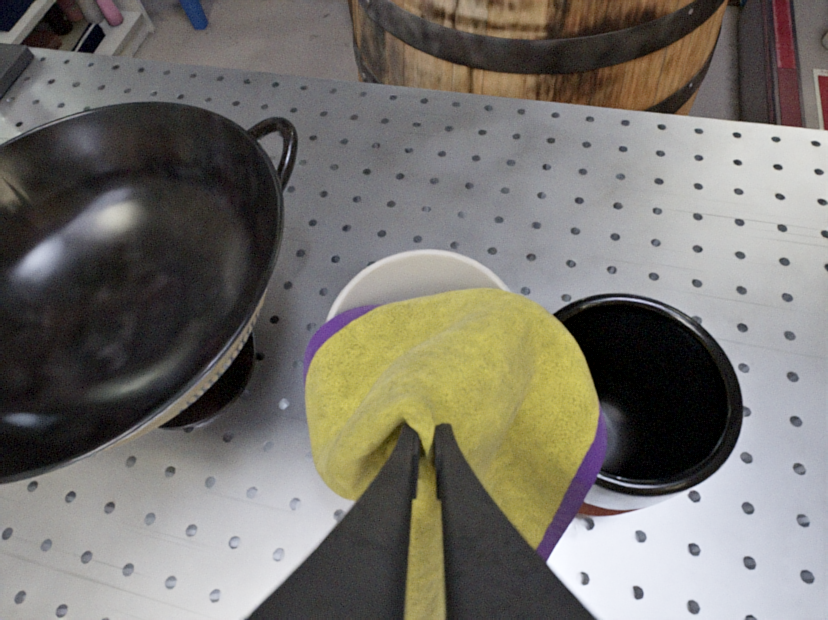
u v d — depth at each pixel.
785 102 1.291
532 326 0.199
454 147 0.395
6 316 0.277
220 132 0.270
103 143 0.290
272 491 0.292
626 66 0.729
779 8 1.443
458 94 0.419
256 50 1.890
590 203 0.362
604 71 0.726
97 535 0.289
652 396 0.269
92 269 0.298
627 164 0.375
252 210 0.267
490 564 0.074
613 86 0.750
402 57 0.800
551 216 0.360
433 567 0.170
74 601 0.275
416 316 0.226
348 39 1.877
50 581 0.281
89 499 0.298
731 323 0.315
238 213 0.283
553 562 0.266
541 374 0.204
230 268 0.281
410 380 0.162
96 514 0.294
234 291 0.273
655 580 0.259
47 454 0.211
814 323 0.311
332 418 0.206
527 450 0.207
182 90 0.448
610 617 0.253
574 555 0.266
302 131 0.415
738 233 0.342
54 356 0.273
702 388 0.223
